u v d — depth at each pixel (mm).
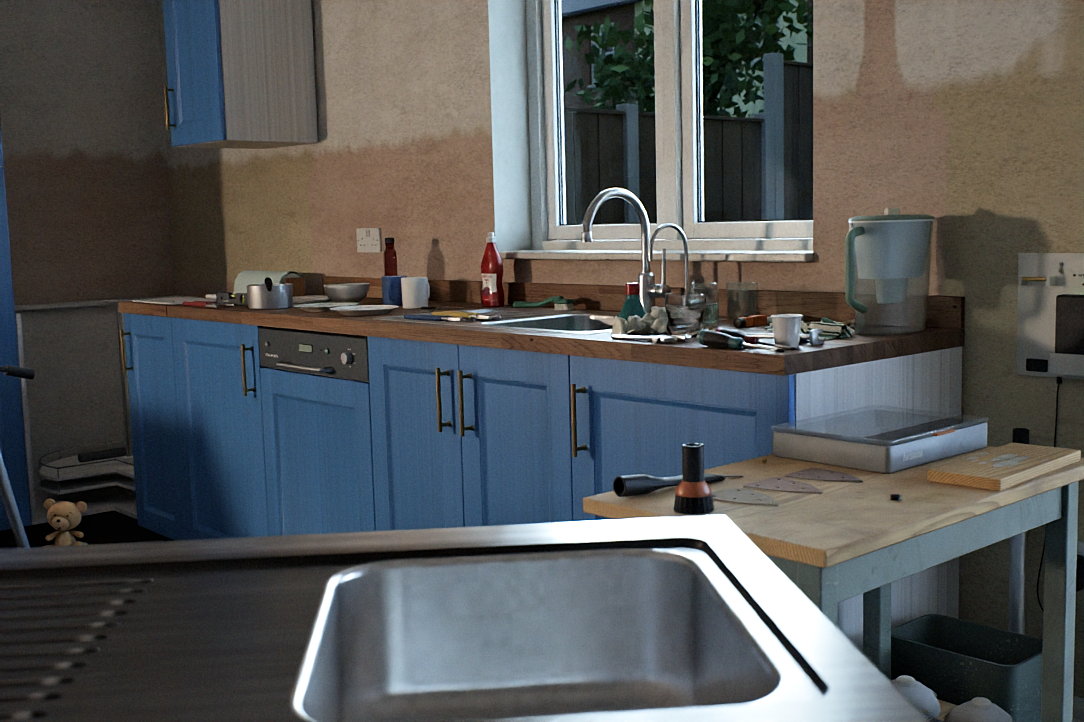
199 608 1080
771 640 962
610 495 1897
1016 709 2279
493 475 2968
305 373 3587
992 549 2672
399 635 1221
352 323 3325
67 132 5199
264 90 4368
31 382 5144
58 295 5222
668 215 3485
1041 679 2334
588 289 3513
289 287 3891
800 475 1996
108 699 876
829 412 2357
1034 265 2530
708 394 2417
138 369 4459
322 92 4491
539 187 3881
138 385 4467
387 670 1221
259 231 4938
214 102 4285
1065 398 2518
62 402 5236
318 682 972
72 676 923
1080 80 2432
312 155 4584
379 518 3346
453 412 3048
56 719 842
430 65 3994
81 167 5248
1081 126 2439
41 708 862
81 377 5283
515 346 2822
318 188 4575
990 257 2610
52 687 902
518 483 2899
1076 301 2418
